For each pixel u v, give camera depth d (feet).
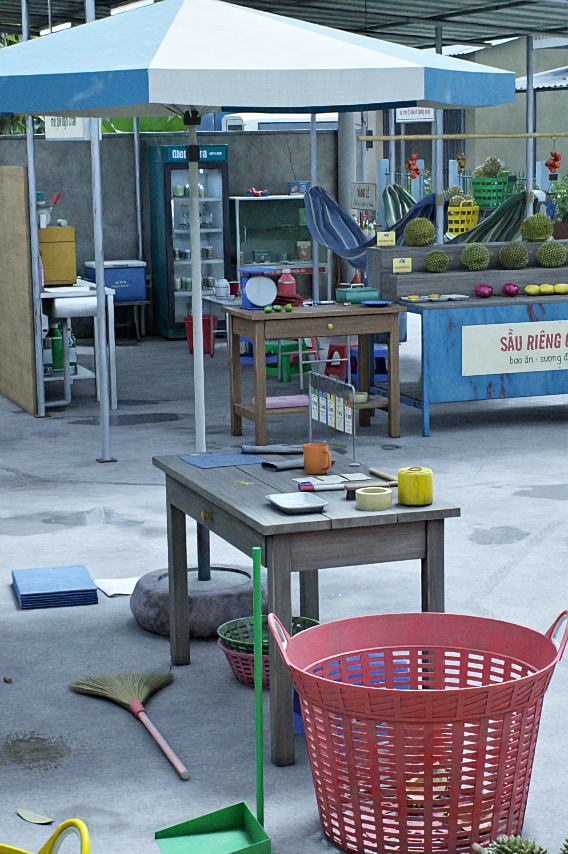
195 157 21.109
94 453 33.992
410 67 18.206
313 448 18.691
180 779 16.639
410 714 14.120
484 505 28.580
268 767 16.911
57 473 32.025
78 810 15.919
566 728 17.852
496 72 20.259
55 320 53.276
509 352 35.477
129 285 52.244
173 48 18.199
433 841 15.070
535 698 14.579
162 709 18.687
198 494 18.704
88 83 17.637
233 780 16.587
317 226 47.970
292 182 54.246
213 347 49.424
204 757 17.217
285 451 19.999
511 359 35.514
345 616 22.157
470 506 28.525
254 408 34.864
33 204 37.879
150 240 53.878
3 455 33.964
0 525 27.784
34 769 16.978
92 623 22.059
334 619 22.029
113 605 22.891
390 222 48.685
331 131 55.222
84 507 29.021
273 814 15.737
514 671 15.739
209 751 17.383
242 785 16.455
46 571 23.939
